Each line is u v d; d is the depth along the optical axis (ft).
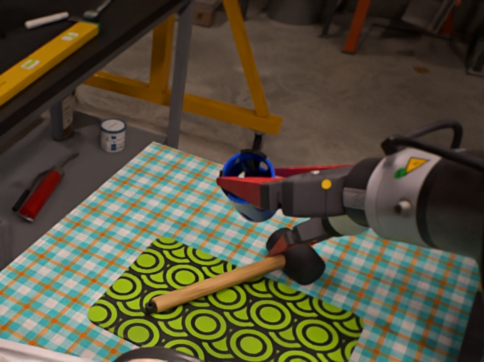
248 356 2.819
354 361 2.830
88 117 7.937
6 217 6.329
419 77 10.595
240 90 10.065
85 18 5.099
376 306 3.099
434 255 3.408
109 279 3.202
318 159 8.538
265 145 8.785
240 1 13.229
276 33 11.928
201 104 8.361
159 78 8.401
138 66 10.661
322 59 11.063
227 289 3.147
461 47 11.625
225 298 3.098
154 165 4.023
